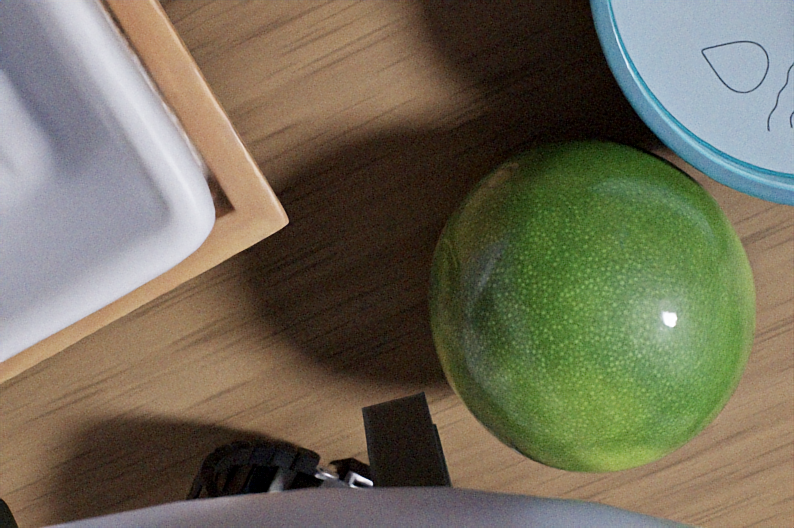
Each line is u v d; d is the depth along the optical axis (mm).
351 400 267
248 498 52
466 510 50
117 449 277
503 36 236
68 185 227
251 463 262
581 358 199
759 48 208
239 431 272
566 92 239
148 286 221
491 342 205
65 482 281
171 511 51
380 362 263
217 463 248
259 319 262
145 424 274
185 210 201
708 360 204
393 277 256
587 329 198
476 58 238
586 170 207
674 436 210
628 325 198
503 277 203
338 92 243
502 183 212
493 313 204
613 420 204
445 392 265
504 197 209
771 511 269
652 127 208
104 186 220
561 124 242
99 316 224
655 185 207
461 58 239
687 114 214
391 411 81
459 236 212
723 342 205
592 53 236
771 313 252
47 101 224
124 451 277
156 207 205
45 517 285
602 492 270
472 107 242
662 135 208
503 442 220
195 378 268
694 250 203
